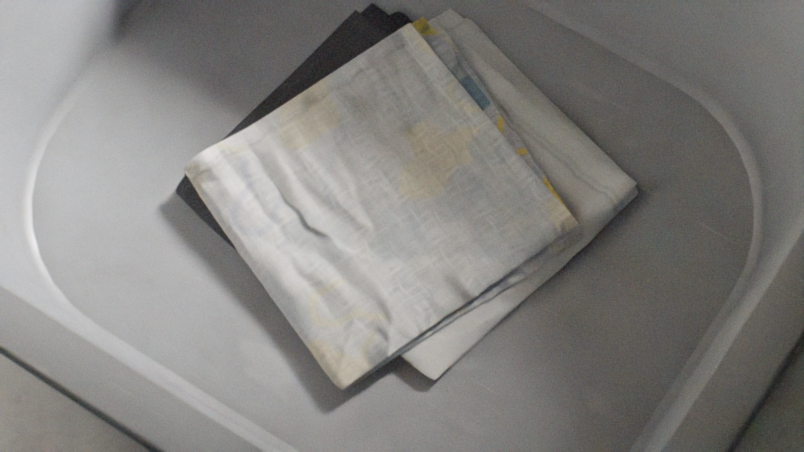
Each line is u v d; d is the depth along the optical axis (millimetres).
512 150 887
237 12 933
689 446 720
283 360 871
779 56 848
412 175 885
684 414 725
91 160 909
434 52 907
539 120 899
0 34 866
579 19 920
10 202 893
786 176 861
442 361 861
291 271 872
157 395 736
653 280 876
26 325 748
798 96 844
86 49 918
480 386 862
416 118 895
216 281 885
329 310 865
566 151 892
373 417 859
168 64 925
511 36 922
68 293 886
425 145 890
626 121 904
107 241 894
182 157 907
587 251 882
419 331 860
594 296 875
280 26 929
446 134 891
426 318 860
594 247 883
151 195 901
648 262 879
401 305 863
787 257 744
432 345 863
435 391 862
